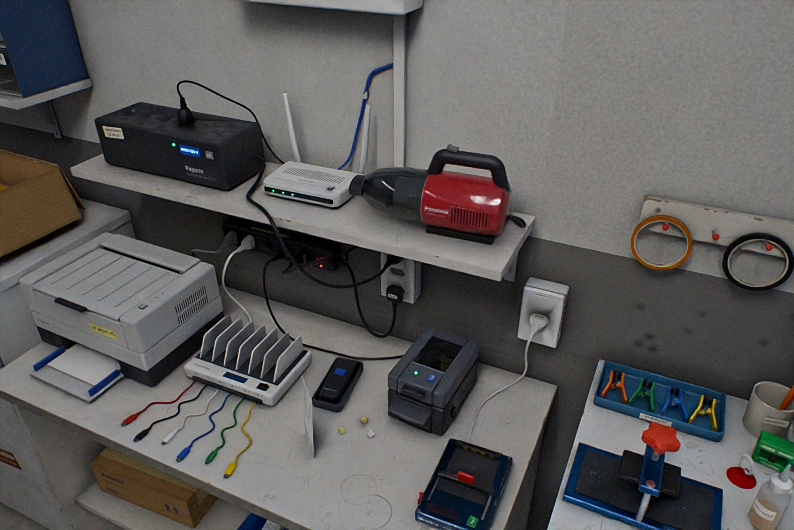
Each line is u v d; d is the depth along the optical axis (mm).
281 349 1276
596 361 1198
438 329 1334
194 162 1140
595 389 1110
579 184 1038
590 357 1199
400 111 1103
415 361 1179
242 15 1161
